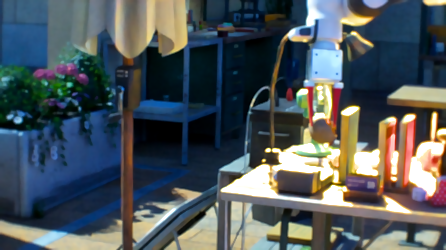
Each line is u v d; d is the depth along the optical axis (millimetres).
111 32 2570
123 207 2829
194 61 6613
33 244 4108
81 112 4988
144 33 2579
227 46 6549
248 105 7770
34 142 4542
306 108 2801
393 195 2317
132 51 2636
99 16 2594
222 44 6452
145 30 2577
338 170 2402
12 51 12134
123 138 2791
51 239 4202
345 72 5282
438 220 2127
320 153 2784
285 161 2722
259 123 3169
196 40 6236
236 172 3186
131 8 2624
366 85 10393
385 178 2388
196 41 6121
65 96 5261
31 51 12016
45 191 4686
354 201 2246
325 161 2738
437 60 6775
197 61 6604
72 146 4932
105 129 5302
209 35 6334
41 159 4622
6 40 12146
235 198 2317
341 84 2125
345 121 2382
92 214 4683
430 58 6793
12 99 4602
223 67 6704
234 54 6712
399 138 2325
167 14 2626
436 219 2129
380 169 2363
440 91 4468
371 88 10376
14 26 12062
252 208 4682
